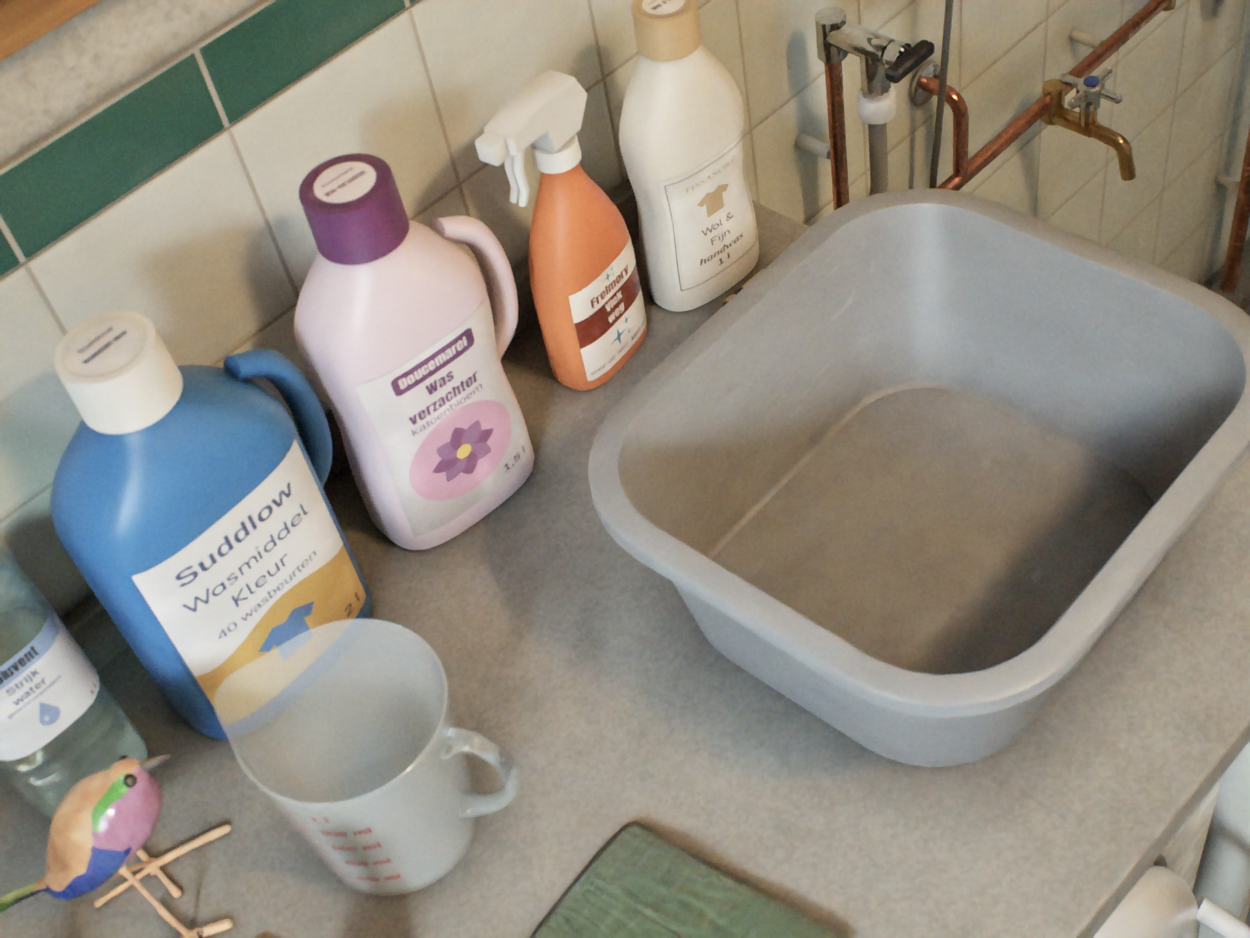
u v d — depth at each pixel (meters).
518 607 1.100
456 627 1.097
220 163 1.009
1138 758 0.960
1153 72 1.948
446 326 1.026
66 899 0.925
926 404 1.162
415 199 1.147
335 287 0.988
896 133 1.582
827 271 1.088
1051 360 1.096
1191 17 1.953
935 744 0.936
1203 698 0.980
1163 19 1.899
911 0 1.490
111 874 0.914
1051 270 1.053
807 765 0.989
